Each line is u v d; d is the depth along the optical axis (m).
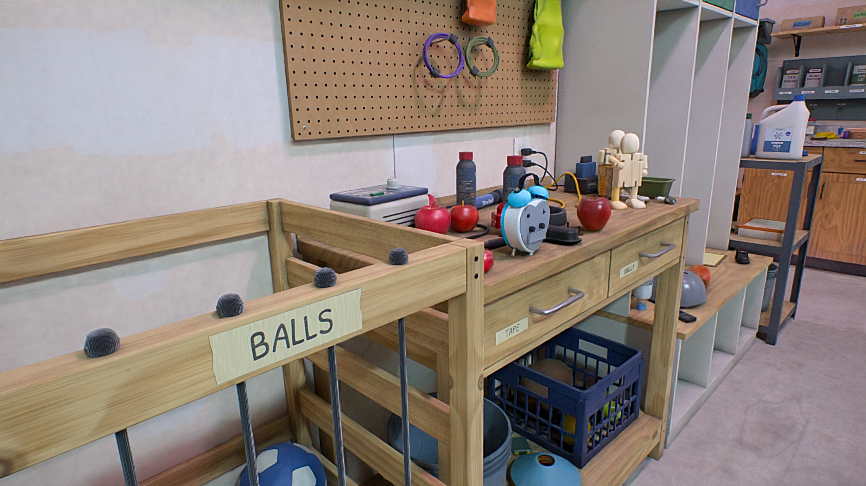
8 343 0.810
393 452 0.949
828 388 2.112
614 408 1.626
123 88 0.861
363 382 0.959
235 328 0.458
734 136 2.397
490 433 1.326
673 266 1.541
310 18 1.057
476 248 0.687
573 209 1.386
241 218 1.025
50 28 0.779
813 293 3.139
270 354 0.489
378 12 1.173
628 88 1.607
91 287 0.878
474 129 1.512
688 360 2.025
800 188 2.284
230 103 0.992
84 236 0.839
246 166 1.037
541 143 1.774
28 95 0.775
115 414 0.400
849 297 3.063
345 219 0.892
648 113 1.944
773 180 3.584
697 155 2.197
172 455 1.031
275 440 1.175
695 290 1.817
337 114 1.143
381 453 0.964
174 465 1.037
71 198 0.836
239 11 0.974
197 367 0.440
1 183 0.770
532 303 0.969
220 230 0.999
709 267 2.277
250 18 0.991
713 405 2.014
